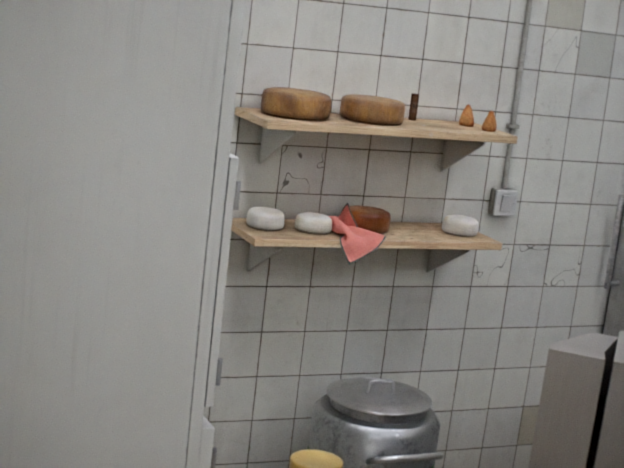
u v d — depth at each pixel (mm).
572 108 4269
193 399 2684
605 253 4473
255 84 3789
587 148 4333
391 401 3795
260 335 3995
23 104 2390
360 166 3995
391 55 3947
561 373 2664
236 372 3992
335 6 3832
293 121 3587
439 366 4297
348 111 3742
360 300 4111
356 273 4081
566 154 4303
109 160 2486
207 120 2549
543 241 4349
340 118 3788
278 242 3638
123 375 2606
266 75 3796
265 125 3550
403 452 3718
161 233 2566
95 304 2545
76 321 2537
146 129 2502
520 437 4515
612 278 4513
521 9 4097
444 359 4299
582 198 4374
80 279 2520
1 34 2342
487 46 4078
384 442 3696
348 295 4088
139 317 2590
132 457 2658
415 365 4257
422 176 4094
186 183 2563
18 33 2354
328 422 3764
